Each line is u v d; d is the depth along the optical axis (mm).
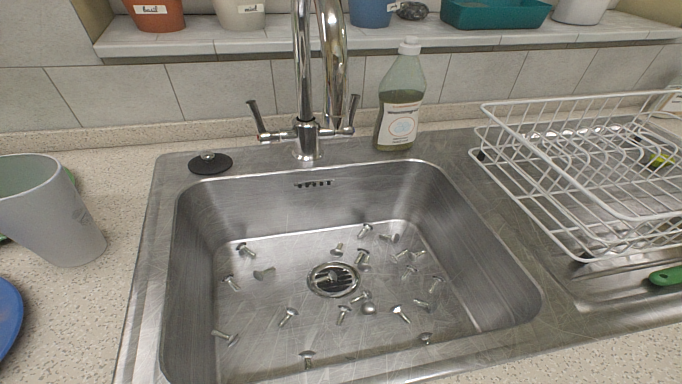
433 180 650
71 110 576
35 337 363
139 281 416
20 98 545
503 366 361
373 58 626
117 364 343
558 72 745
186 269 492
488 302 540
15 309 366
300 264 654
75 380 333
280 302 591
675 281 444
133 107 595
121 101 583
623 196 596
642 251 467
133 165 596
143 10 525
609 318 408
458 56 662
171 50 528
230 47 544
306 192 644
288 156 633
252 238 696
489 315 542
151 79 567
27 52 501
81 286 411
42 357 348
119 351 353
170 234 477
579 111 836
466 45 634
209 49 539
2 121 565
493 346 375
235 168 599
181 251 491
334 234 717
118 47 510
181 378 374
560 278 457
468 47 652
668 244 513
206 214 613
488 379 351
